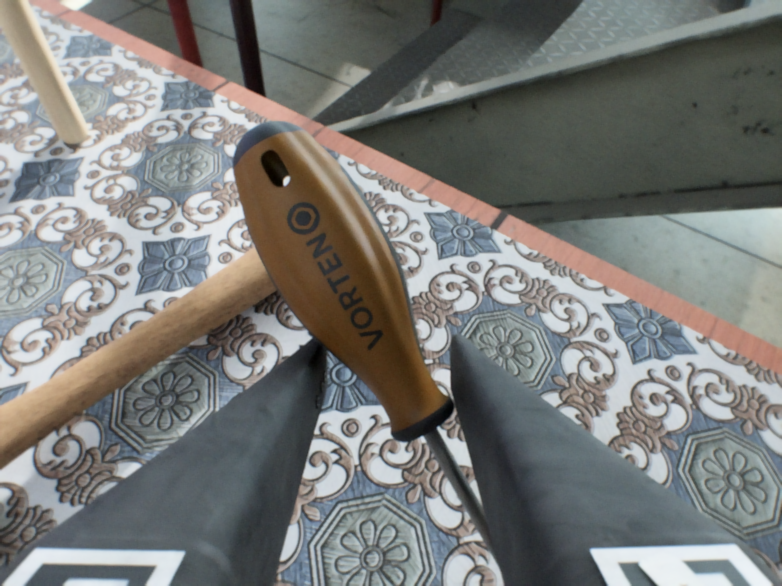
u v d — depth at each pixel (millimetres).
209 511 67
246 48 988
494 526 89
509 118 840
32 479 247
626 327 322
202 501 68
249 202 135
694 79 653
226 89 454
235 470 77
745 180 703
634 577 54
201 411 274
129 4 2211
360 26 2189
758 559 59
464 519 249
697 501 259
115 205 360
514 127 846
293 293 133
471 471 263
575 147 811
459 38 1771
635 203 794
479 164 938
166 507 66
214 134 413
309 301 131
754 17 542
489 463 94
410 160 1024
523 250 356
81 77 453
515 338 313
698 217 1590
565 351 309
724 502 260
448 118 905
